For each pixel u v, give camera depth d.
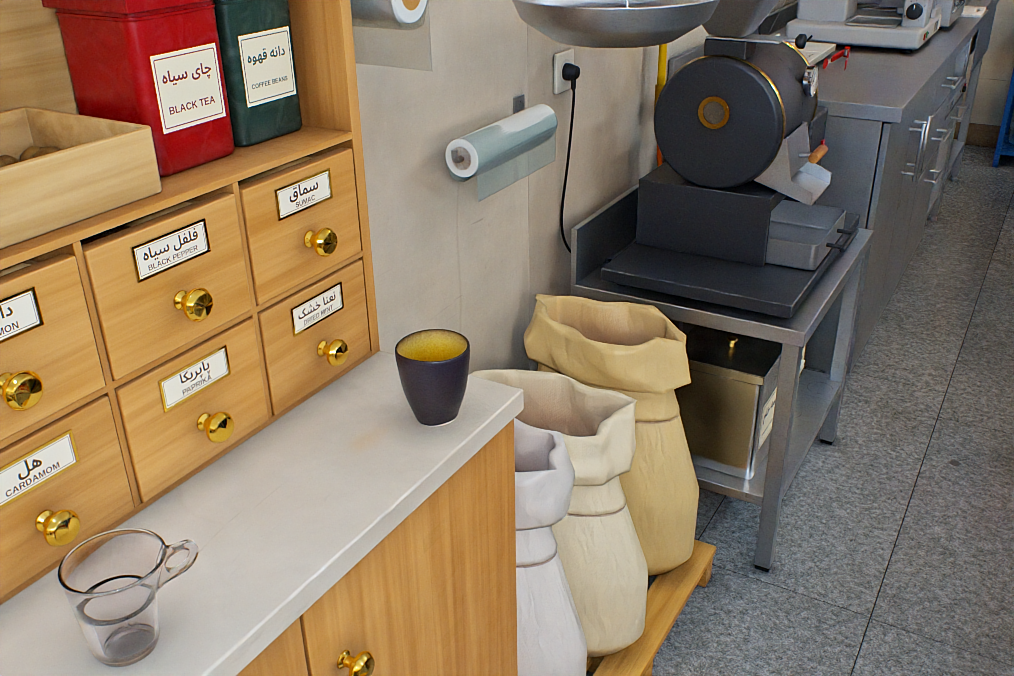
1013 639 1.984
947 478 2.496
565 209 2.252
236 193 0.990
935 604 2.080
